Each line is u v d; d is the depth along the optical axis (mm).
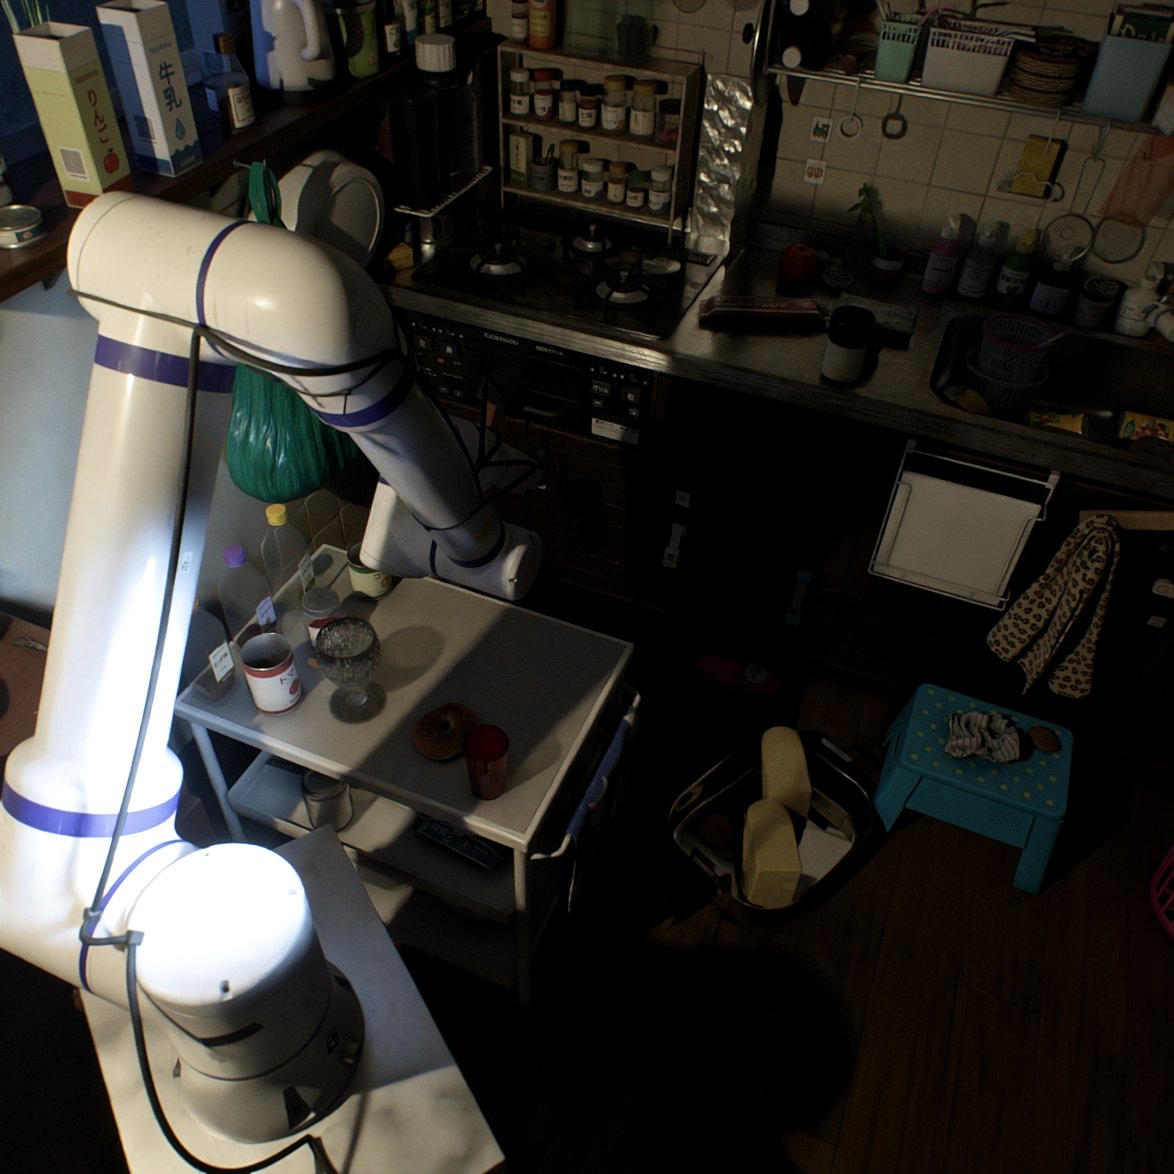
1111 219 2097
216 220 845
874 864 2121
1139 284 2153
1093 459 1807
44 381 1568
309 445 1903
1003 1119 1760
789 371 1988
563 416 2231
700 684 2469
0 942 962
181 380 869
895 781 2066
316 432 1911
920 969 1955
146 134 1557
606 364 2107
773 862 1946
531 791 1482
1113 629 2047
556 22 2276
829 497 2106
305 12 1723
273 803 1784
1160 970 1973
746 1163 1693
